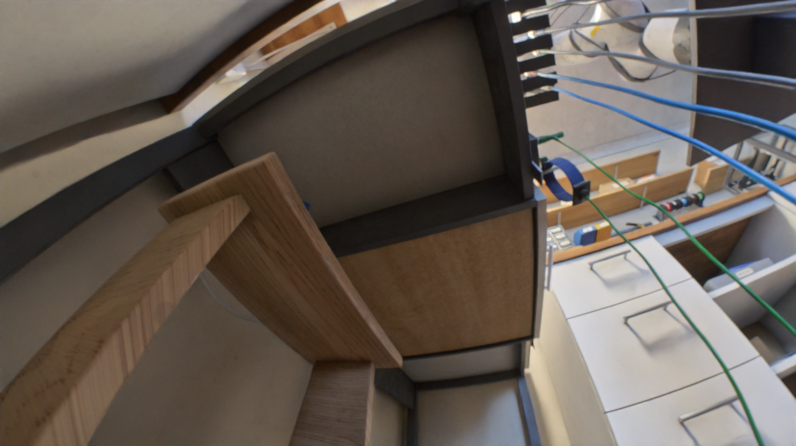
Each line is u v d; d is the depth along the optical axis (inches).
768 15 5.29
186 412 10.74
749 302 18.24
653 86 60.74
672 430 11.58
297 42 25.05
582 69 62.40
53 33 3.22
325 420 12.31
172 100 13.87
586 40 19.97
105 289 5.20
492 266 16.82
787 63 5.34
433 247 16.06
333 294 10.78
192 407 11.20
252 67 24.96
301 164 17.06
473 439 32.01
